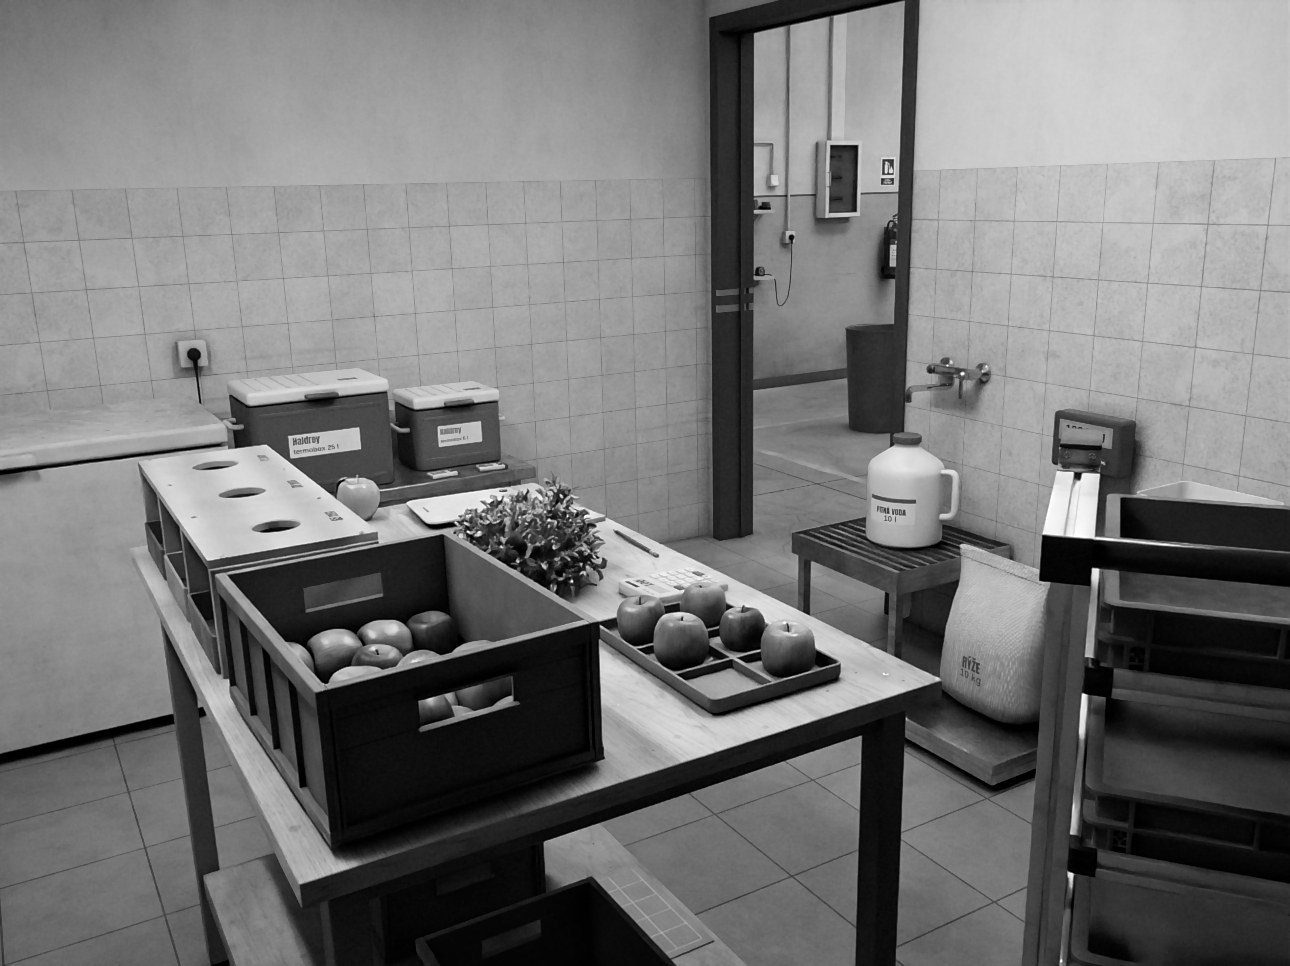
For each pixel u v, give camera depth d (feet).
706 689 4.566
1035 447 10.803
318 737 3.499
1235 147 8.693
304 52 12.035
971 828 8.646
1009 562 9.666
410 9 12.503
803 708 4.409
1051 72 10.024
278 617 4.551
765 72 25.743
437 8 12.651
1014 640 9.422
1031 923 4.204
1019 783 9.275
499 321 13.815
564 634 3.784
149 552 6.504
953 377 11.310
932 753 9.795
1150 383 9.632
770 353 27.477
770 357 27.502
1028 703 9.473
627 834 8.672
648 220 14.579
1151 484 9.770
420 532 6.818
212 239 11.955
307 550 4.875
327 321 12.750
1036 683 9.482
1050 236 10.293
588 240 14.202
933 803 9.006
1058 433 10.160
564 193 13.902
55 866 8.427
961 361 11.457
